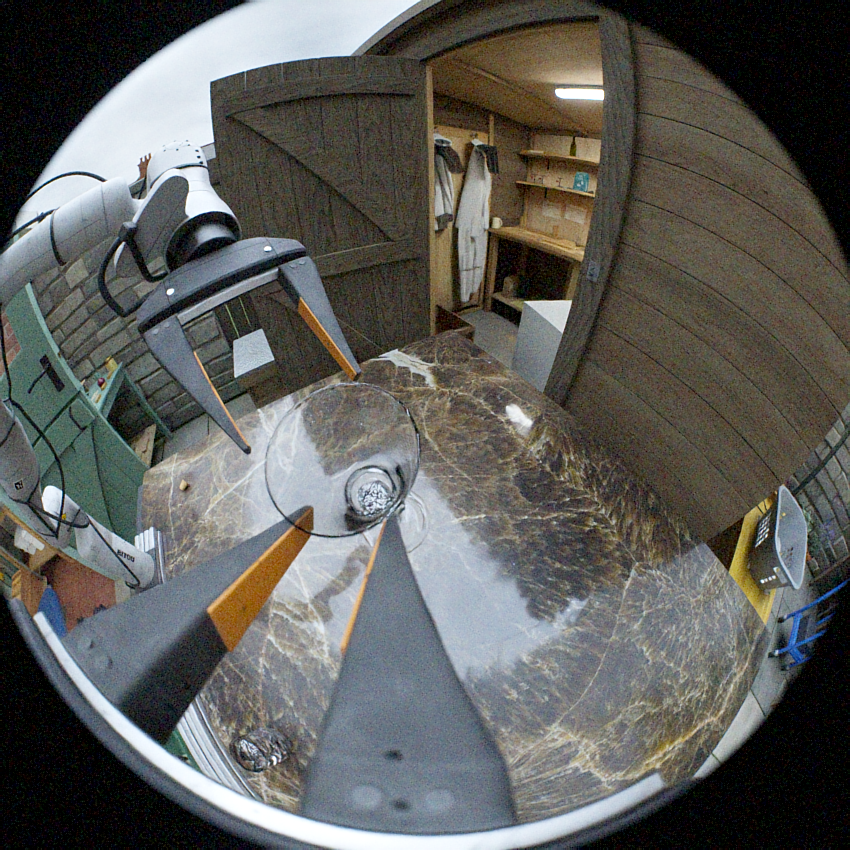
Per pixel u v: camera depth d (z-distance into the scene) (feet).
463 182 5.432
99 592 2.371
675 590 1.273
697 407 1.498
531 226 7.271
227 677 1.001
